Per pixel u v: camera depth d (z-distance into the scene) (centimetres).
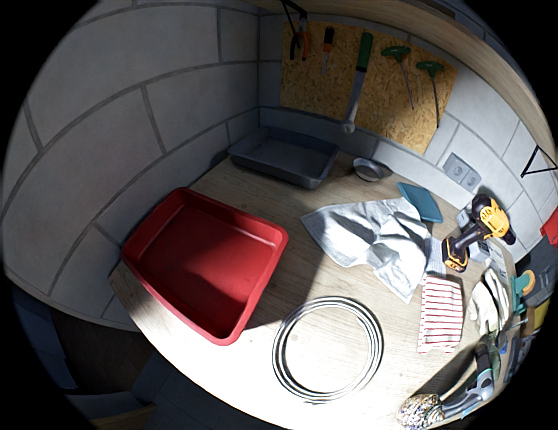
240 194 40.7
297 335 22.1
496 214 14.2
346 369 18.0
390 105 36.8
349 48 29.4
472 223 32.7
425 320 20.6
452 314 19.9
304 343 21.2
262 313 24.2
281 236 28.3
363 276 28.6
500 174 22.6
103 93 12.6
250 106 56.1
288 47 36.1
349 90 40.0
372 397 13.6
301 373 18.0
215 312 23.2
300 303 25.5
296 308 24.7
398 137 42.6
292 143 57.4
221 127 48.7
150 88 21.5
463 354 12.9
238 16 24.4
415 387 12.5
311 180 38.2
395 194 44.6
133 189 29.4
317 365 18.8
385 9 10.8
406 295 25.4
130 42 9.9
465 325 17.7
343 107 45.3
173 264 27.6
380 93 35.8
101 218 22.8
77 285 16.5
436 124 31.6
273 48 38.8
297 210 38.2
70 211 14.6
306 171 47.3
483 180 30.0
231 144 57.5
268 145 56.3
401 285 26.9
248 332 22.0
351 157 55.7
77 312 14.9
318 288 27.2
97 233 22.3
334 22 24.8
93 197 19.7
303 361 19.3
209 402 53.7
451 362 13.1
